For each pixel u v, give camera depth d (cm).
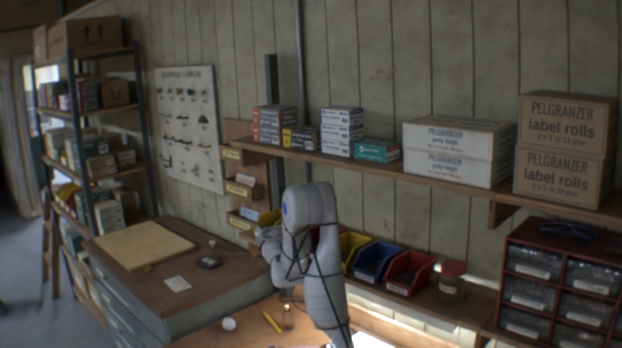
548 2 100.9
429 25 127.1
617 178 98.4
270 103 172.4
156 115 246.6
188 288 182.3
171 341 169.7
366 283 135.8
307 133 144.1
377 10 138.3
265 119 157.9
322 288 96.9
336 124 136.6
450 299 121.9
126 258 205.9
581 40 97.4
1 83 502.1
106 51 237.2
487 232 128.9
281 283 119.8
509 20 109.7
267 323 174.0
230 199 221.5
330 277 97.3
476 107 123.0
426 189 141.1
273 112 154.0
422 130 110.7
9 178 581.4
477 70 120.1
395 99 141.7
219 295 184.0
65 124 417.3
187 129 232.3
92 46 243.5
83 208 274.7
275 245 133.7
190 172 239.9
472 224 132.0
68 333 304.9
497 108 118.5
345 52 151.3
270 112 155.1
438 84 129.9
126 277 191.3
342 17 148.6
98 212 256.0
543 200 92.0
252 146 158.2
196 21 209.8
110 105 255.9
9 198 639.6
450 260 125.0
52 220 349.0
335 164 132.3
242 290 192.4
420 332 149.2
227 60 198.4
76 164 260.8
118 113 303.0
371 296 139.8
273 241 135.8
